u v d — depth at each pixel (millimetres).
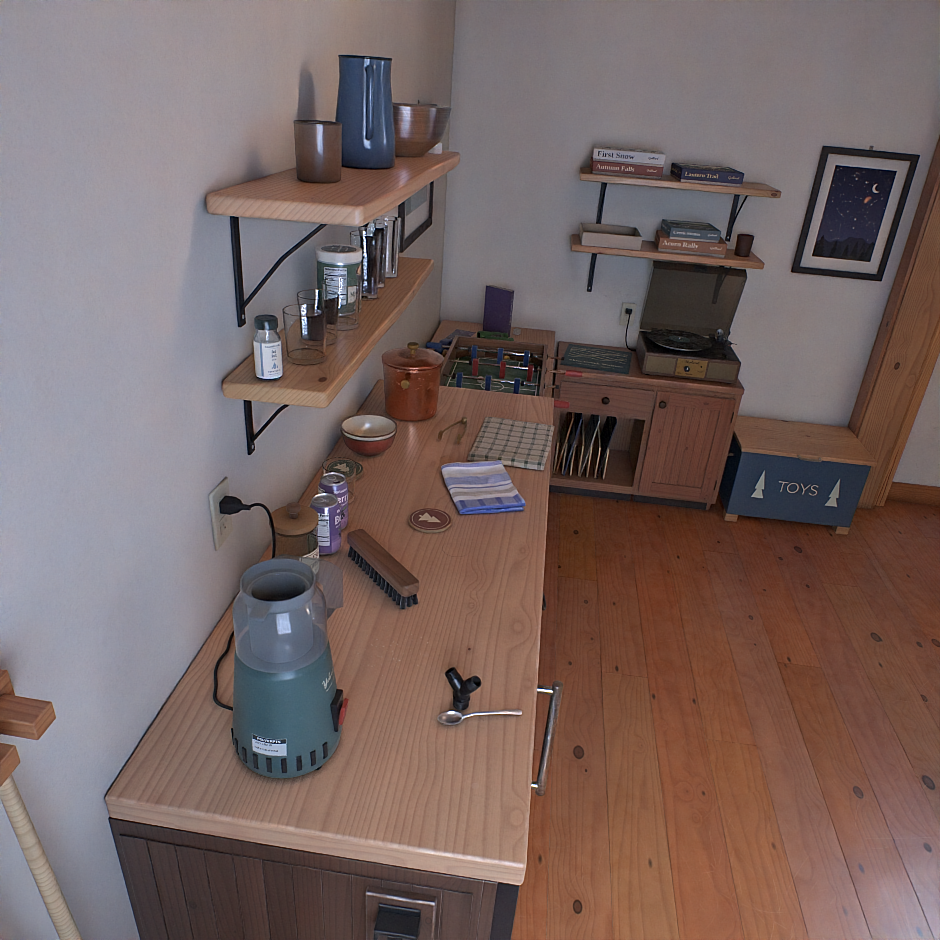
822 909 1907
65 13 768
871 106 3170
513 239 3619
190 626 1262
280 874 1052
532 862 1983
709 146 3324
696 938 1823
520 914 1853
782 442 3551
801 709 2551
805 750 2388
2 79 693
